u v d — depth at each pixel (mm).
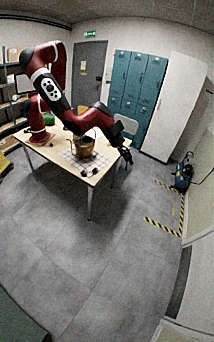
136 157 2220
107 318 561
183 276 746
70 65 2199
